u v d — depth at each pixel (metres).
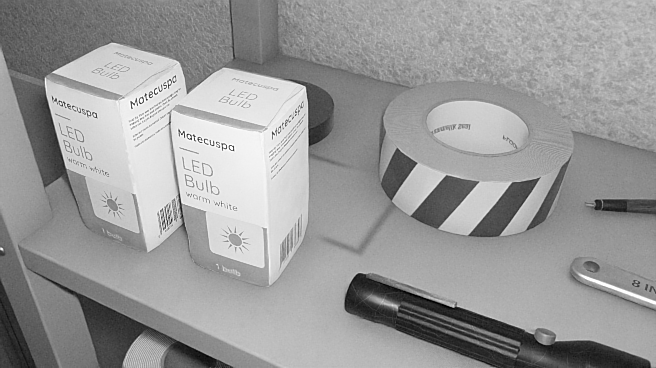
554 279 0.415
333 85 0.617
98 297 0.413
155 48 0.760
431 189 0.435
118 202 0.403
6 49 0.900
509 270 0.420
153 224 0.415
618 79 0.526
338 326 0.378
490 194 0.422
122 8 0.750
